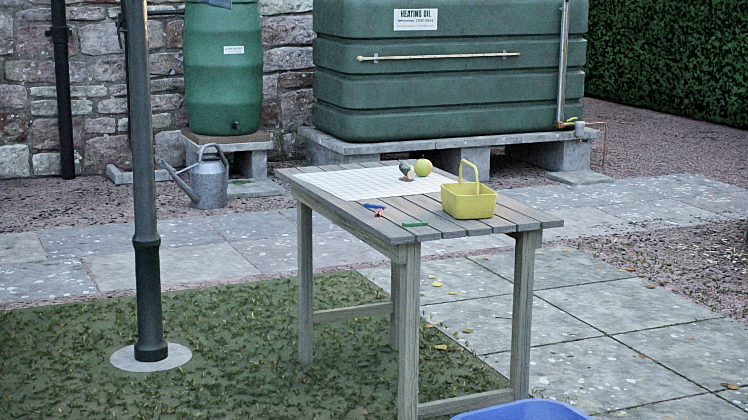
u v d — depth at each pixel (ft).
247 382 11.969
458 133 22.568
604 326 13.984
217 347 13.050
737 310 14.735
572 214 20.087
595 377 12.284
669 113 33.411
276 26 24.233
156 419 11.015
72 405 11.327
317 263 16.708
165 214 19.796
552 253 17.395
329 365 12.516
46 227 18.768
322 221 19.350
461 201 9.837
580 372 12.426
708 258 17.221
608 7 35.304
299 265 12.353
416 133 22.143
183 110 23.793
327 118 22.570
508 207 10.440
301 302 12.404
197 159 20.457
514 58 22.682
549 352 13.044
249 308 14.484
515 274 10.164
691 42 31.761
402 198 10.774
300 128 23.681
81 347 13.064
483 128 22.760
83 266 16.463
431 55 21.786
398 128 21.939
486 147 22.815
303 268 12.312
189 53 22.035
